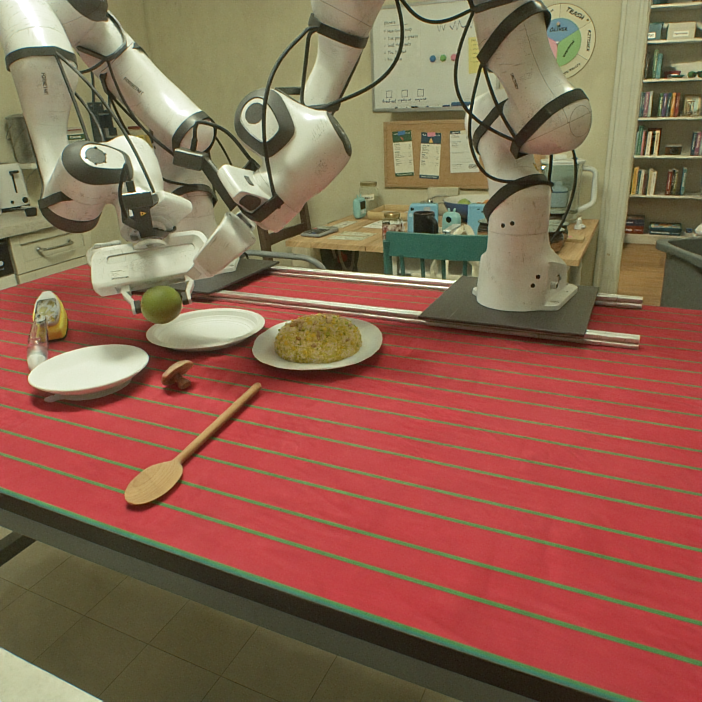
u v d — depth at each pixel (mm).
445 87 2774
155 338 1082
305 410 850
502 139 1055
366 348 1011
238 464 727
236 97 3270
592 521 603
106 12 1148
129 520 635
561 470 688
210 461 736
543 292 1115
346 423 811
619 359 968
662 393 852
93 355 1018
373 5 867
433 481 679
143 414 858
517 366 959
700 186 5257
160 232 1029
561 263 1172
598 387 878
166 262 1000
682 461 693
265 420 827
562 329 1029
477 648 468
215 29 3180
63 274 1644
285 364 959
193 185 1379
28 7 1006
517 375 928
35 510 670
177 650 1511
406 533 599
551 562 552
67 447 780
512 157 1087
